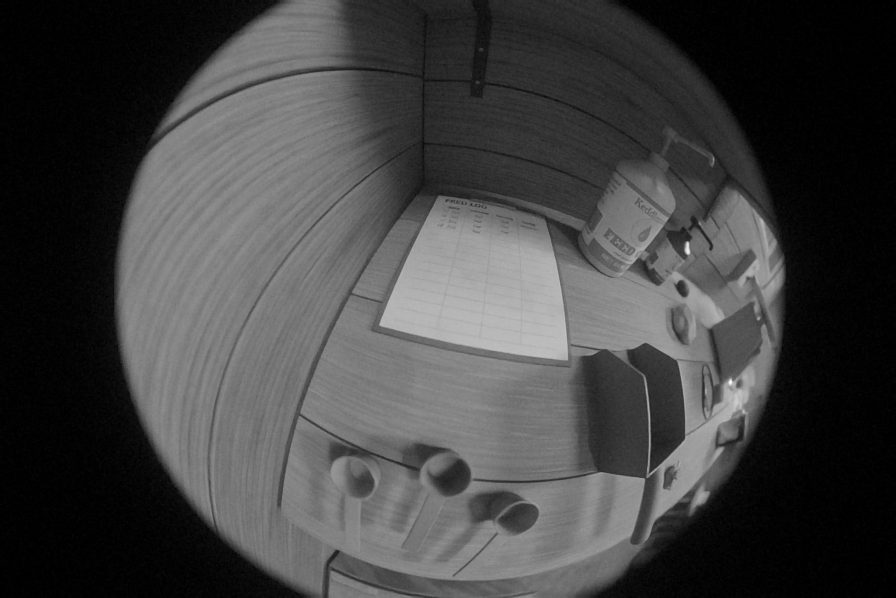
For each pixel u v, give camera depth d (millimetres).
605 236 232
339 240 190
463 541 74
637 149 180
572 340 202
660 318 224
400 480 115
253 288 92
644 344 168
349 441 131
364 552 50
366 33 54
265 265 101
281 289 123
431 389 169
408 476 119
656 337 202
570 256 286
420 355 187
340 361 175
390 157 233
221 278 62
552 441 138
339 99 98
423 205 334
